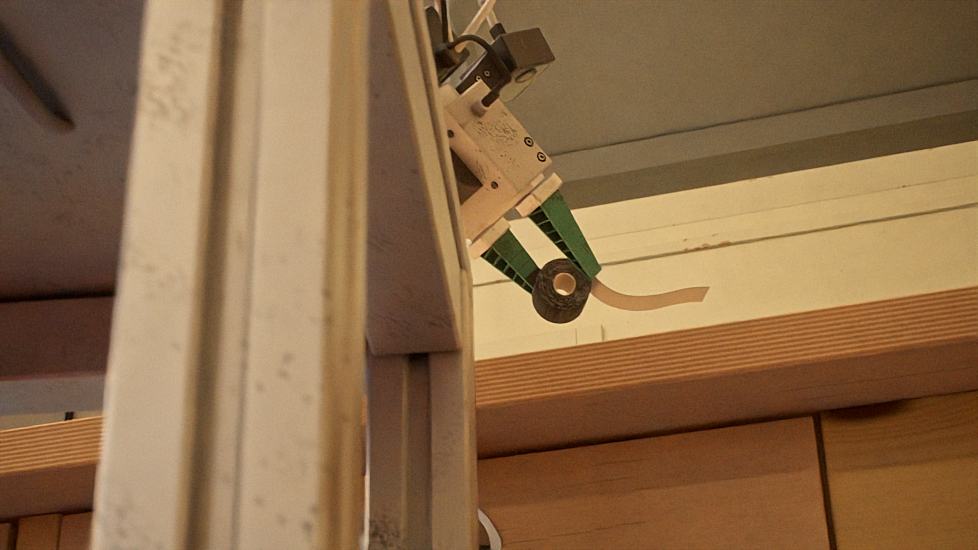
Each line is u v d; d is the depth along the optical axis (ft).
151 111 0.974
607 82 22.552
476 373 2.712
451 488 1.898
